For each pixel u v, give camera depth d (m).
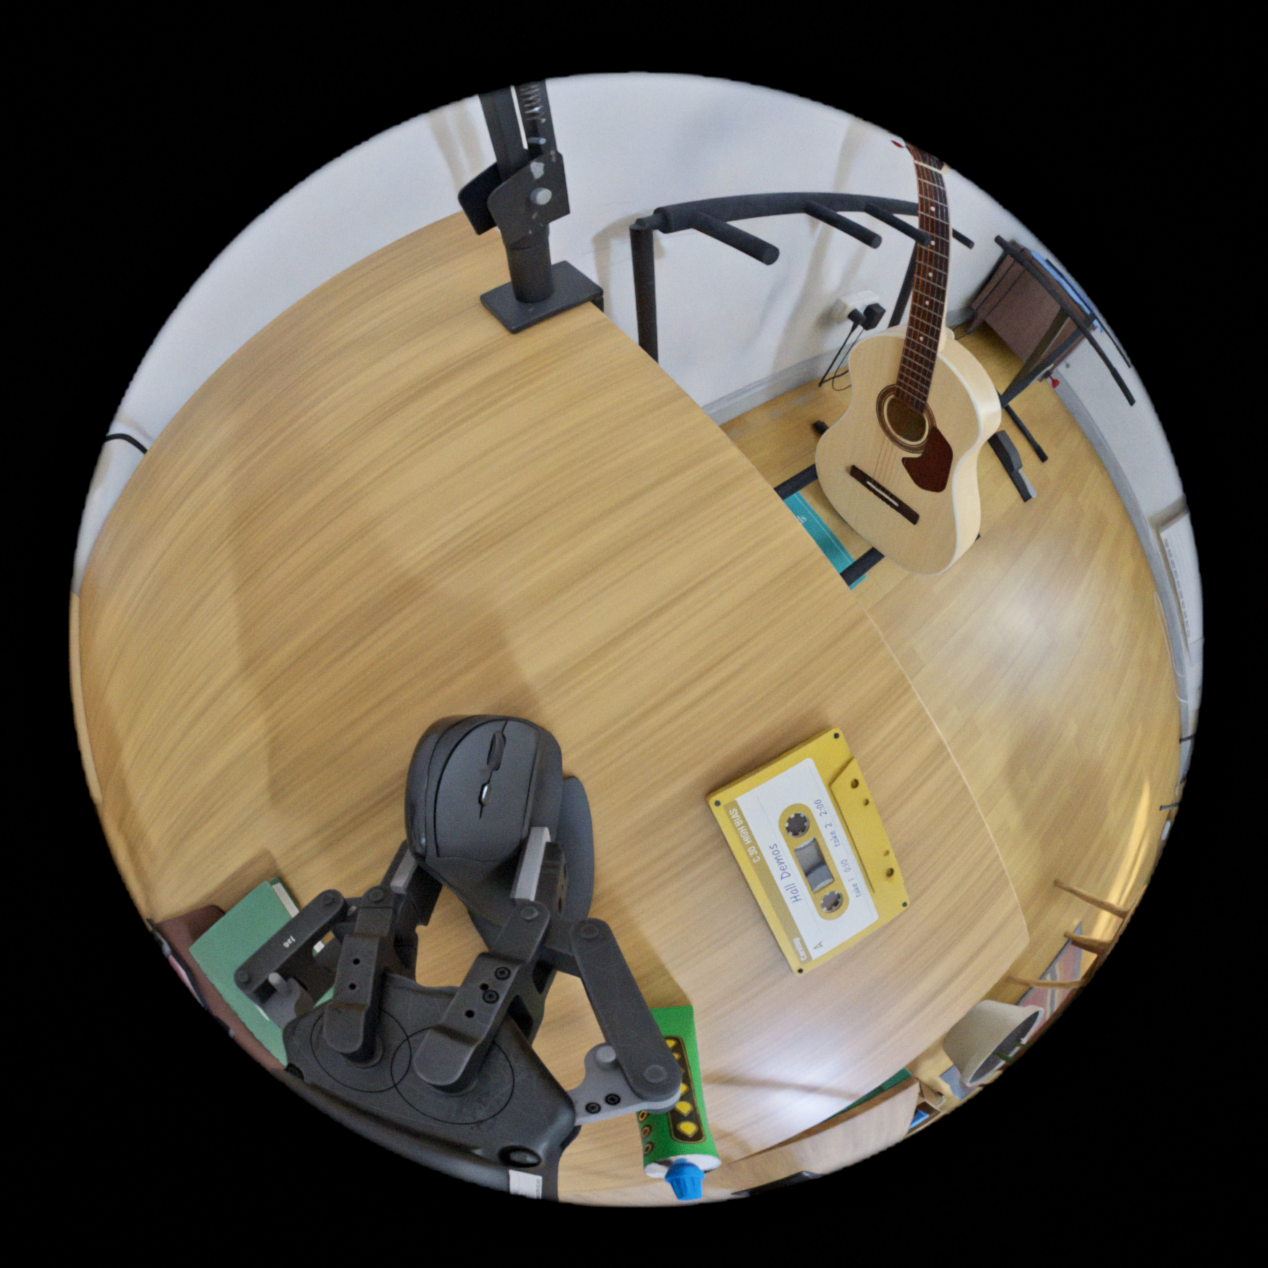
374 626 0.194
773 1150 0.174
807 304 0.754
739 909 0.179
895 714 0.197
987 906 0.180
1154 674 1.024
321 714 0.186
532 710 0.191
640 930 0.176
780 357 0.921
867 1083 0.156
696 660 0.198
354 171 0.153
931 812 0.189
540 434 0.215
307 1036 0.063
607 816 0.185
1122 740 0.963
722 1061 0.162
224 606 0.192
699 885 0.181
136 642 0.183
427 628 0.195
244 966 0.076
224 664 0.186
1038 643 1.001
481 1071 0.069
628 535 0.207
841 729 0.195
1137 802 0.921
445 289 0.236
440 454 0.211
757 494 0.214
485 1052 0.074
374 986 0.084
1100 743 0.957
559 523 0.207
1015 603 1.017
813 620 0.204
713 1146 0.070
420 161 0.191
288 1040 0.058
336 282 0.241
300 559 0.198
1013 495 1.087
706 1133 0.076
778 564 0.208
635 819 0.185
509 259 0.192
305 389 0.219
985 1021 0.673
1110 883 0.858
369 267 0.244
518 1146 0.050
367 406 0.216
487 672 0.193
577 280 0.230
